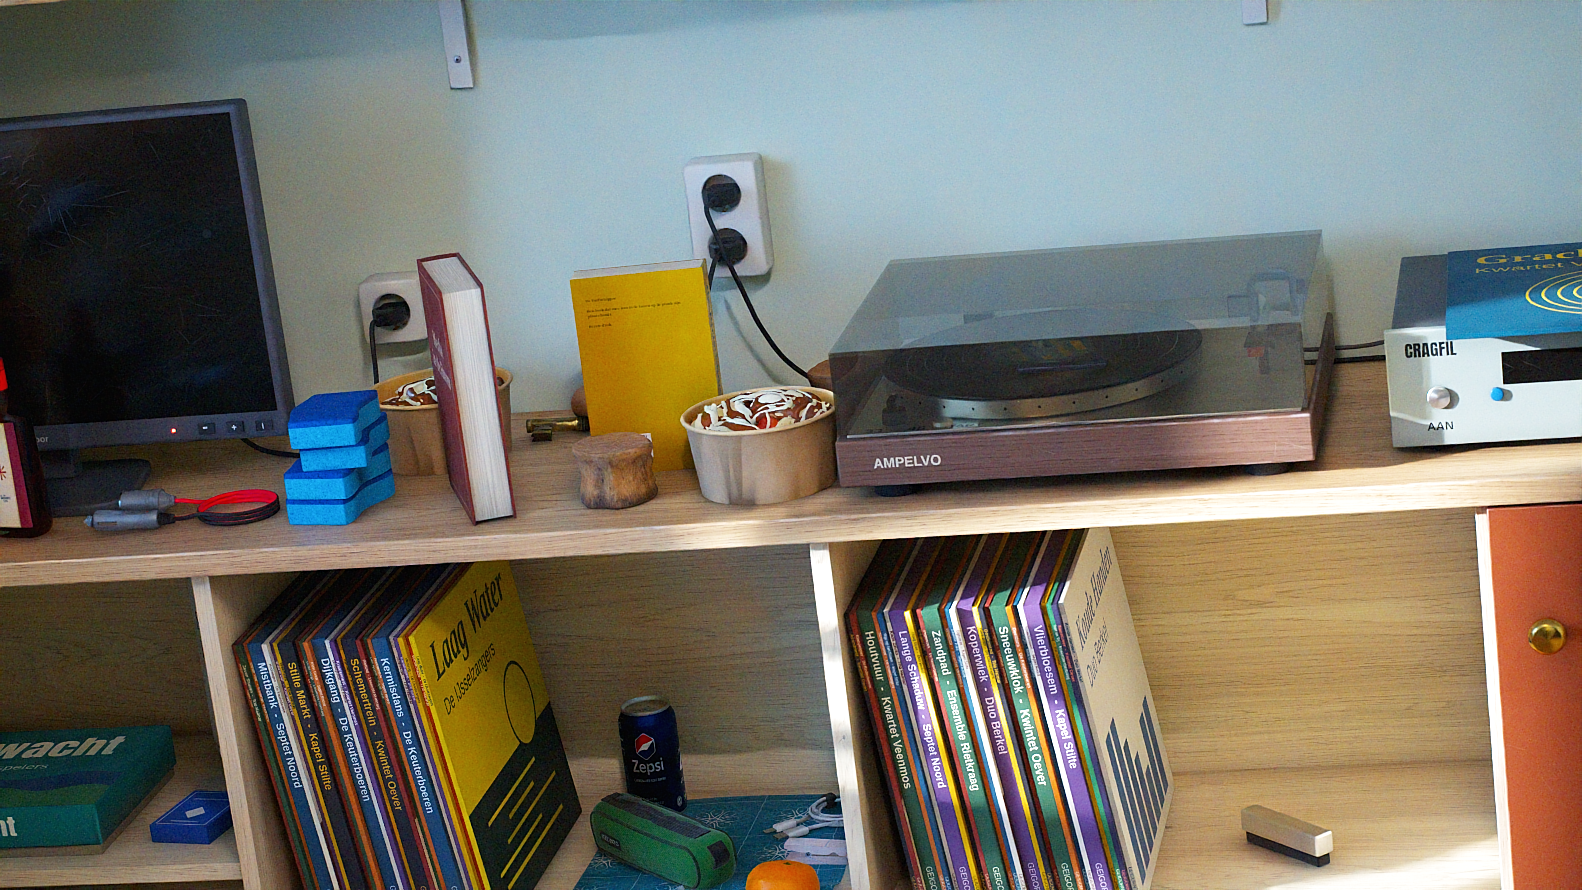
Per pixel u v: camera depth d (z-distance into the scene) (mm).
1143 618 3794
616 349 3561
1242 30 3631
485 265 3847
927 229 3748
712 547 3417
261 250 3636
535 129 3794
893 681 3472
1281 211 3676
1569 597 3283
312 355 3912
